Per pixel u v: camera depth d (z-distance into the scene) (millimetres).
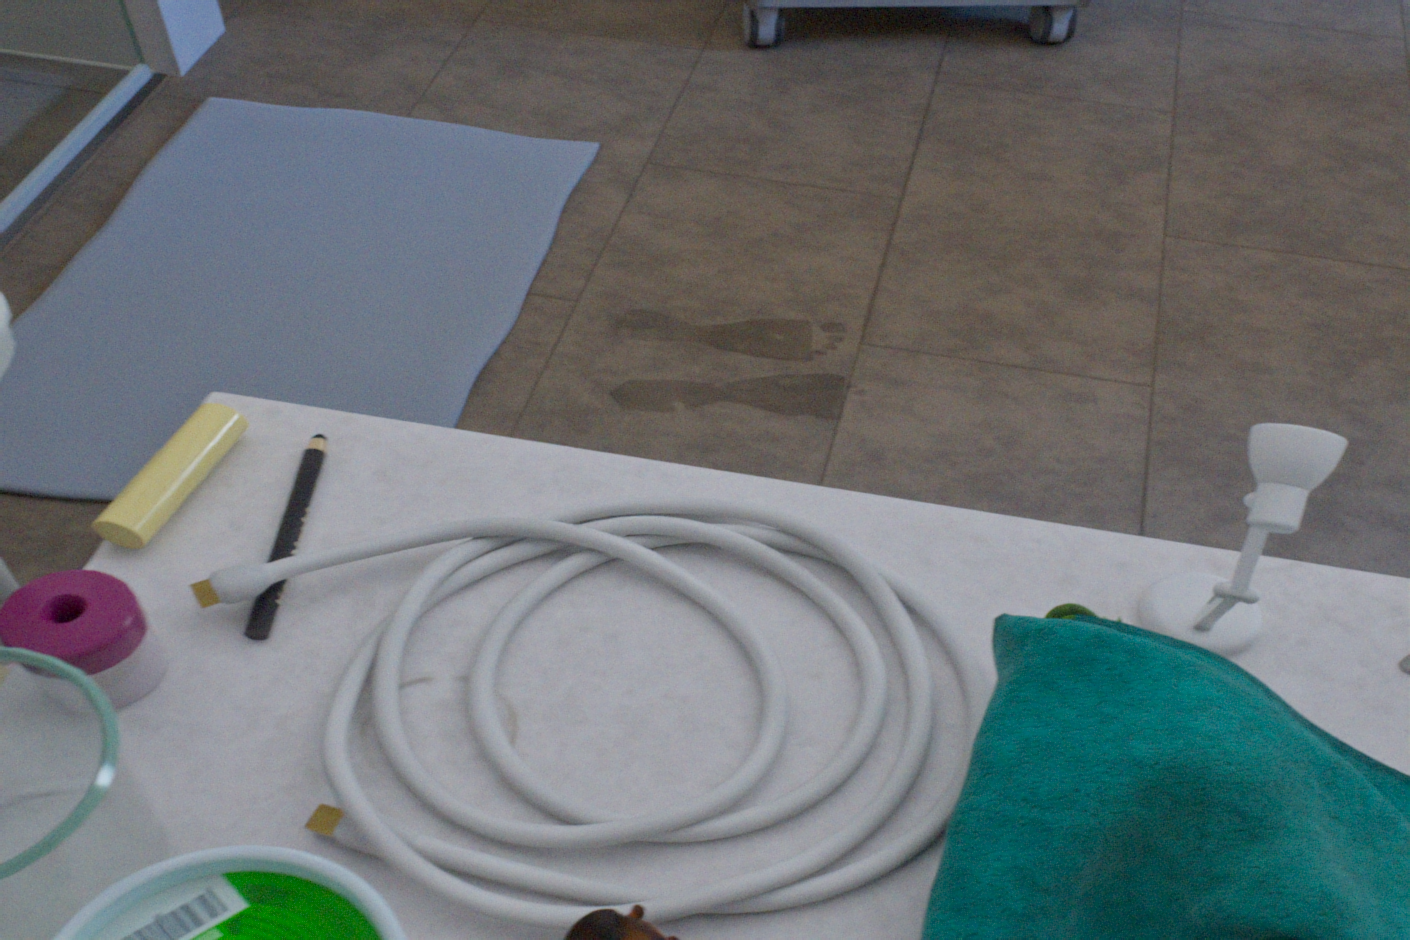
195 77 1939
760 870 422
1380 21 2182
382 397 1543
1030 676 429
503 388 1569
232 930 355
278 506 522
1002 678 439
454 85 1954
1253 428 448
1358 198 1876
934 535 527
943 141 1919
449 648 484
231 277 1662
